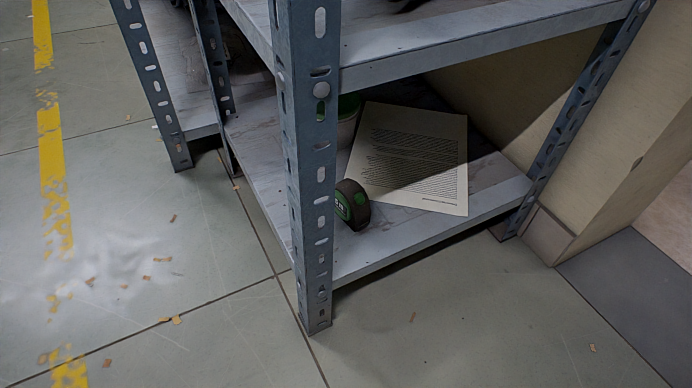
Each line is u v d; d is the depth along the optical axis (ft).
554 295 2.395
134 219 2.625
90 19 4.398
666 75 1.636
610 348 2.193
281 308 2.260
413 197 2.246
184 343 2.105
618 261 2.580
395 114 2.748
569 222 2.308
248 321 2.201
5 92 3.462
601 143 1.979
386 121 2.692
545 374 2.085
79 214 2.631
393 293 2.355
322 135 1.174
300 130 1.119
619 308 2.357
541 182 2.260
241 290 2.327
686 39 1.537
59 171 2.870
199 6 2.131
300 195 1.314
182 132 2.733
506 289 2.407
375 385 2.010
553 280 2.463
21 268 2.352
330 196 1.397
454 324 2.244
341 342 2.147
